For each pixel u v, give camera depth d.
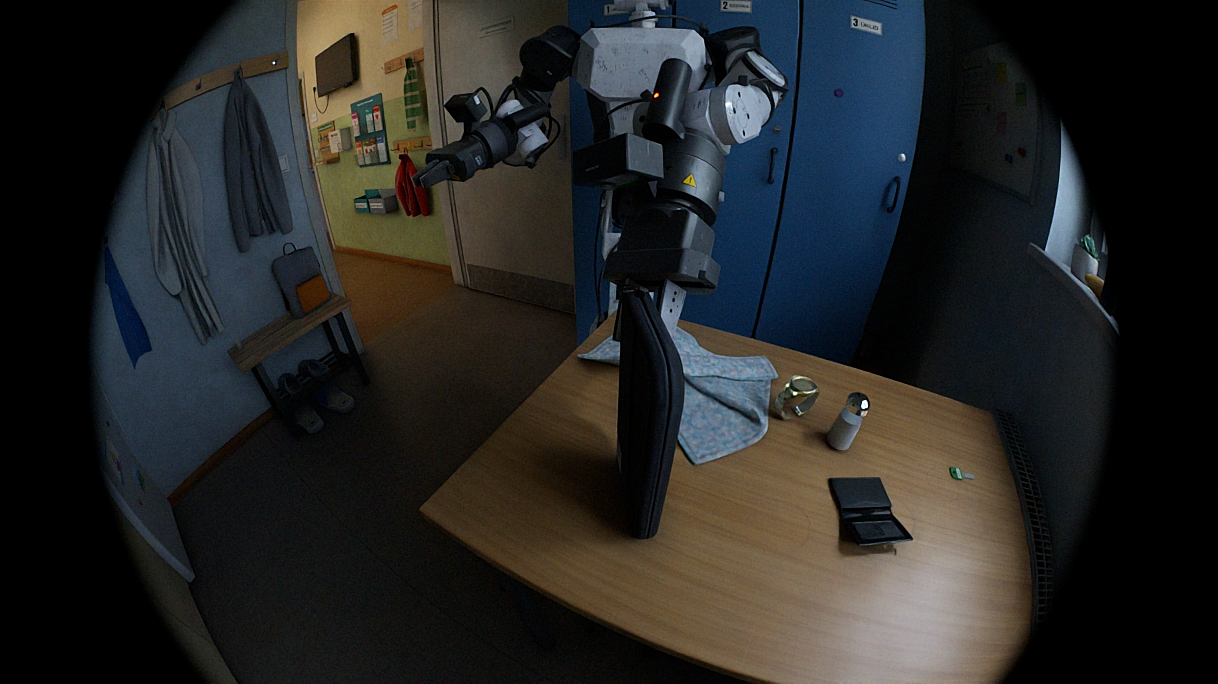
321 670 0.667
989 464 0.399
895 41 0.641
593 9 0.984
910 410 0.513
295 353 1.565
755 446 0.473
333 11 1.883
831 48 0.759
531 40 0.640
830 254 1.107
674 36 0.585
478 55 1.586
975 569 0.276
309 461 1.301
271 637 0.693
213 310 1.048
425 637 0.827
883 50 0.679
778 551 0.350
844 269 1.107
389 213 2.845
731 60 0.577
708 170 0.326
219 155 0.913
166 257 0.786
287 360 1.530
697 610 0.306
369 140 2.405
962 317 0.871
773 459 0.454
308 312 1.411
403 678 0.716
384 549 1.040
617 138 0.269
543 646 0.824
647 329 0.269
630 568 0.345
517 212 2.044
